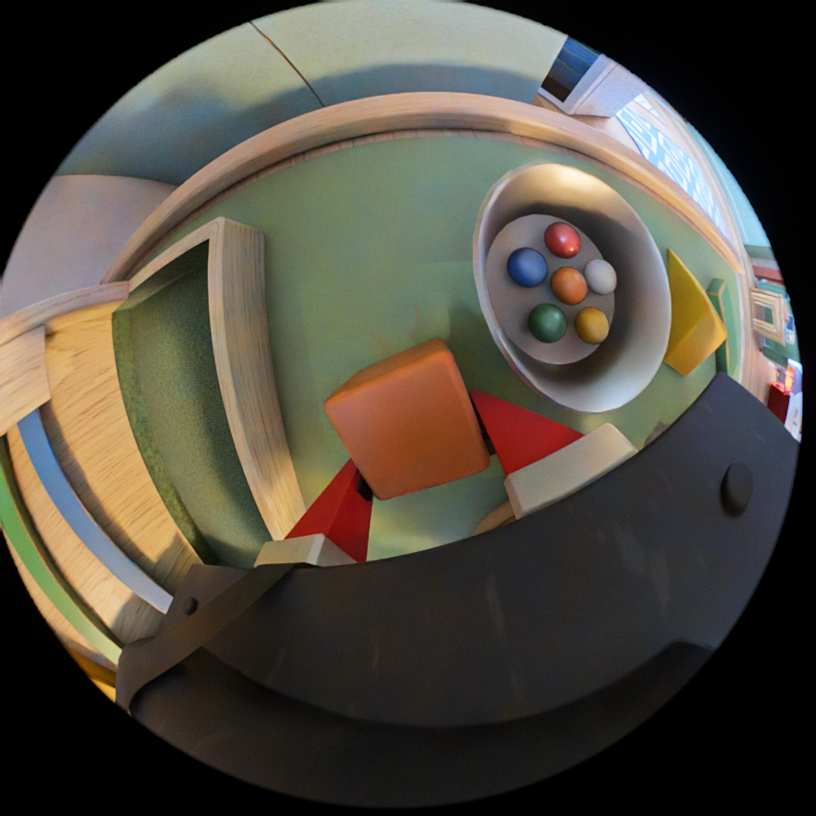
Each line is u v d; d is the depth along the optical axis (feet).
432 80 0.238
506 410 0.220
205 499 0.495
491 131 0.189
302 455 0.421
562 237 0.200
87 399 0.220
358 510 0.244
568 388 0.244
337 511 0.214
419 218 0.270
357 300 0.321
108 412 0.287
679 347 0.211
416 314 0.318
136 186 0.246
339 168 0.248
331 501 0.236
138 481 0.361
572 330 0.279
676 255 0.172
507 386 0.334
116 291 0.209
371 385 0.221
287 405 0.390
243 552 0.558
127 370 0.364
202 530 0.570
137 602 0.199
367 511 0.257
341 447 0.403
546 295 0.271
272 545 0.189
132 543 0.282
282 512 0.376
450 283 0.298
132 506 0.322
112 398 0.300
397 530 0.456
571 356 0.292
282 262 0.311
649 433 0.315
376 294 0.315
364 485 0.265
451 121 0.176
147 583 0.230
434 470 0.241
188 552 0.473
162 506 0.426
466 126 0.184
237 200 0.272
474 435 0.224
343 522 0.213
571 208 0.192
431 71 0.186
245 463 0.313
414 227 0.276
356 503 0.247
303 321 0.339
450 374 0.207
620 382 0.220
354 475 0.269
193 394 0.384
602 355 0.265
